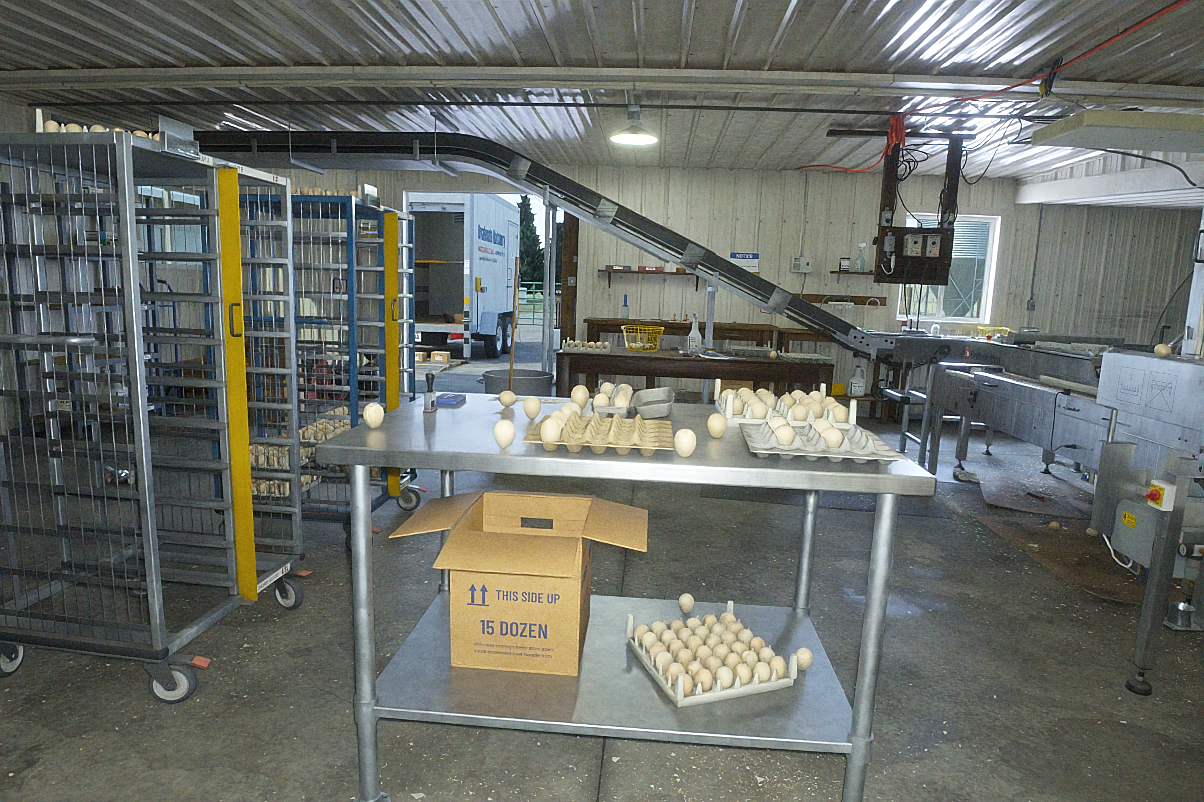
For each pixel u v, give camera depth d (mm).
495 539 1594
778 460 1377
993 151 5522
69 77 4128
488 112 4963
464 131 5542
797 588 2042
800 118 4802
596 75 3893
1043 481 4680
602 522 1727
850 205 6807
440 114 4984
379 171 7110
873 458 1323
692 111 4739
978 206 6724
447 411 1781
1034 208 6689
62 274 4733
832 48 3483
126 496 1782
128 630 1918
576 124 5243
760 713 1537
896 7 2946
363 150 5492
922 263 5069
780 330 6719
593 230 7044
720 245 6974
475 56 3767
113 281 5802
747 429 1559
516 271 4665
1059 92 3785
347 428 3104
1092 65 3505
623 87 4068
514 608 1649
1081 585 2942
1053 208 6675
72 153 1897
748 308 7052
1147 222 6623
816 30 3251
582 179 6969
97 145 1774
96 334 2073
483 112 4960
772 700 1589
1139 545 2329
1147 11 2818
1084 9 2844
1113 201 5934
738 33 3337
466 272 10399
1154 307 6746
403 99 4665
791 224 6889
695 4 3019
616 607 2037
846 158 6010
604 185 6964
